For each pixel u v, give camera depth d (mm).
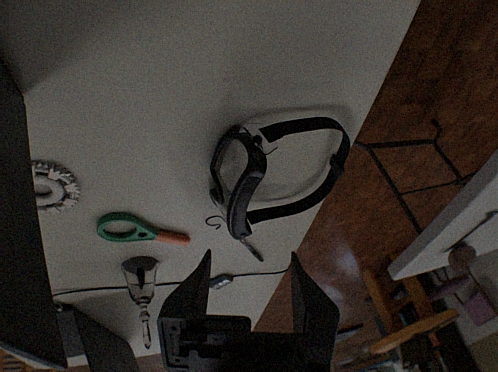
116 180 422
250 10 297
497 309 3118
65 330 728
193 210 512
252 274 743
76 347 842
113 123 355
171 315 210
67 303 659
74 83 307
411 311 4163
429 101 1594
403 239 2973
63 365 152
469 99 1660
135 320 816
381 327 5537
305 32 328
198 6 283
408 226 2764
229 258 667
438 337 3591
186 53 315
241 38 317
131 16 274
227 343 198
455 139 1921
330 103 412
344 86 396
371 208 2311
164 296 738
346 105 421
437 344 3596
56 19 258
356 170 1896
